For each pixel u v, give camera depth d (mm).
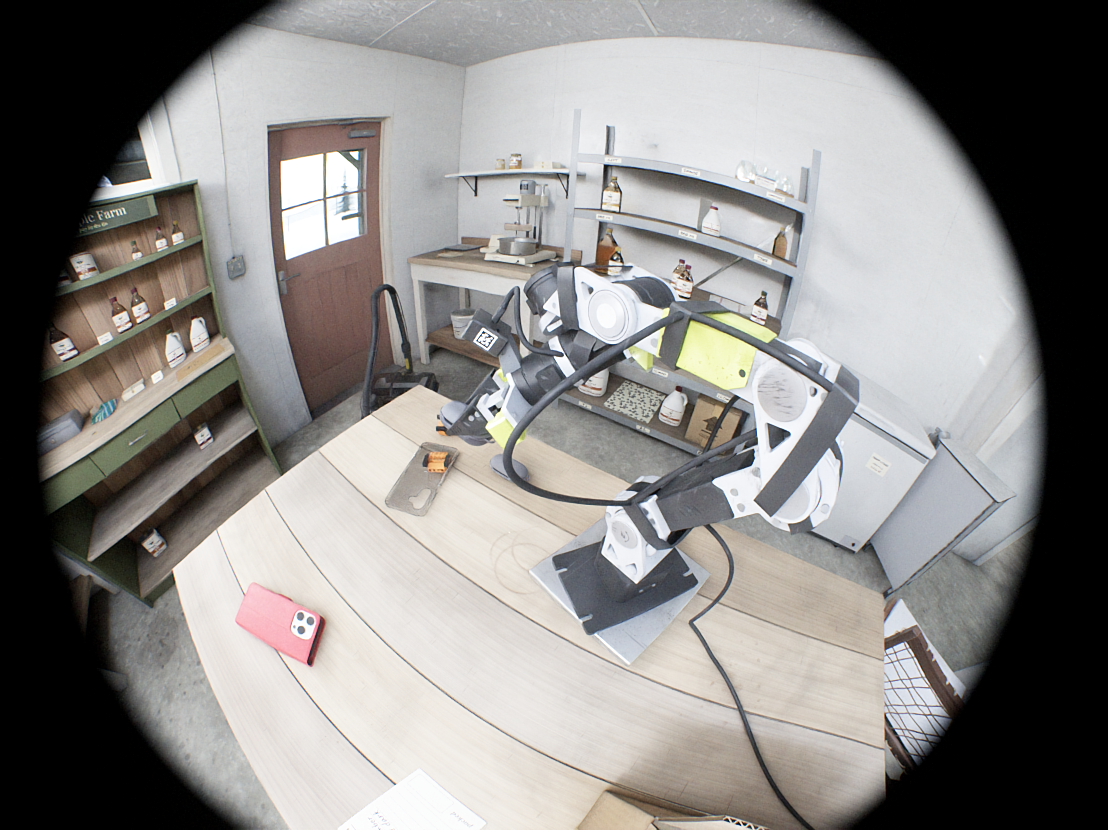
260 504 509
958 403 922
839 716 227
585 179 1792
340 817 151
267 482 1488
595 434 2139
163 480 920
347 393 2359
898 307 1036
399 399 799
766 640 369
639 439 2123
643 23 805
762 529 1575
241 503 1339
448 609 424
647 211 1722
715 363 223
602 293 269
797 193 1133
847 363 1427
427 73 1358
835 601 393
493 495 593
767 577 460
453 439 699
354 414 2172
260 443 1662
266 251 1301
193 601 305
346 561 458
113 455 580
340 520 517
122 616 634
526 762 257
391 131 1513
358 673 322
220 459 1453
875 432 1034
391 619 398
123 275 589
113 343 578
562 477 635
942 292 791
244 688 238
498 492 599
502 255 1919
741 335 189
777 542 1499
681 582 442
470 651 378
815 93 703
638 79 1174
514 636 401
